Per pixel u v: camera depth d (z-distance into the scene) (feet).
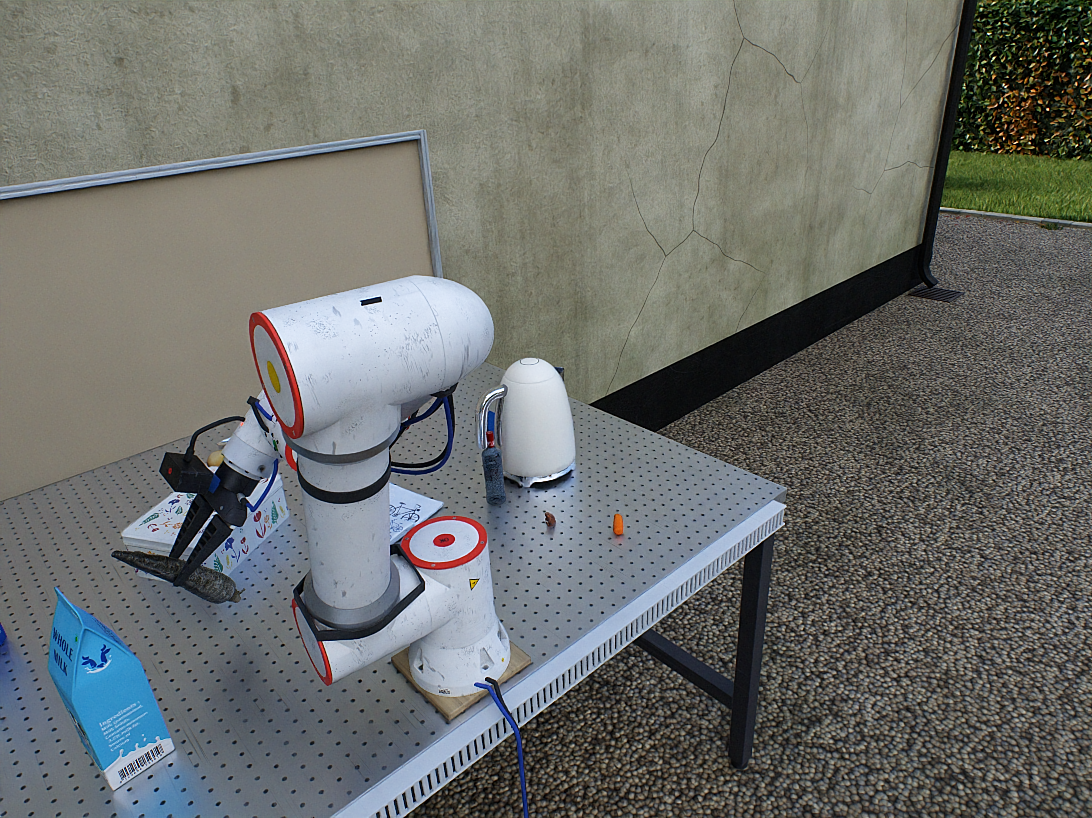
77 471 5.489
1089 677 6.606
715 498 4.788
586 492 4.930
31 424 5.197
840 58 11.563
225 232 5.686
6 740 3.355
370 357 2.115
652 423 10.960
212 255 5.673
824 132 11.884
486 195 7.672
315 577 2.798
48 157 5.055
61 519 4.970
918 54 13.306
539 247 8.392
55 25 4.874
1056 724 6.189
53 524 4.921
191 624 3.979
